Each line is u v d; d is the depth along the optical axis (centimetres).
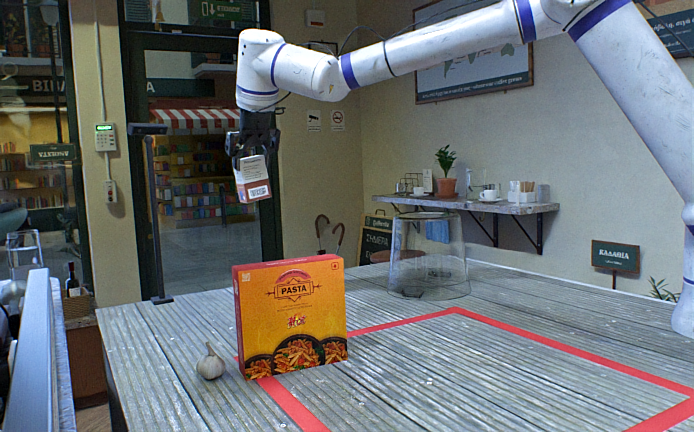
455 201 280.1
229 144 126.9
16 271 149.5
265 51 115.2
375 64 121.3
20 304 100.4
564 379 93.8
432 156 331.0
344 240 402.1
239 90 121.3
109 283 321.2
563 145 246.4
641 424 77.0
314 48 376.3
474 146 297.9
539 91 255.3
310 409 87.4
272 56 114.6
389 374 99.9
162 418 86.2
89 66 306.5
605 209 230.6
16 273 149.6
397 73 122.7
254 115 124.0
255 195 135.2
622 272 226.2
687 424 76.2
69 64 316.6
